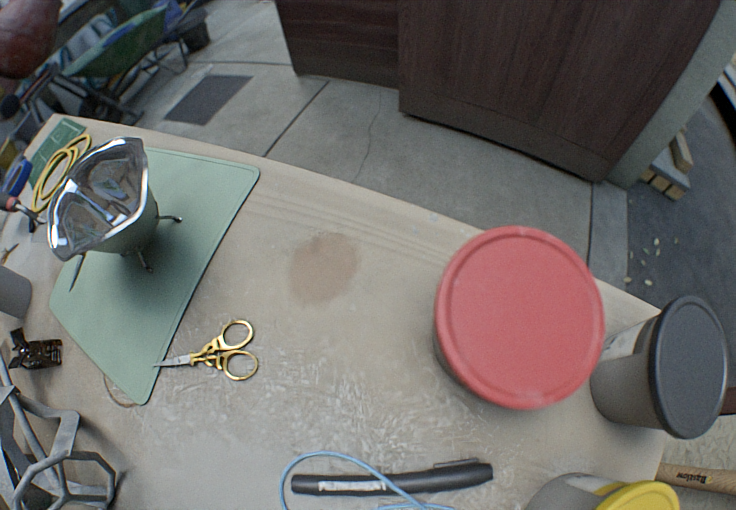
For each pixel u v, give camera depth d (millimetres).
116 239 182
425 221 254
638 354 138
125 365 212
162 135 336
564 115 916
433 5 771
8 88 620
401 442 187
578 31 614
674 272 955
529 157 1219
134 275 248
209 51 1892
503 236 151
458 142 1265
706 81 482
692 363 112
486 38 805
